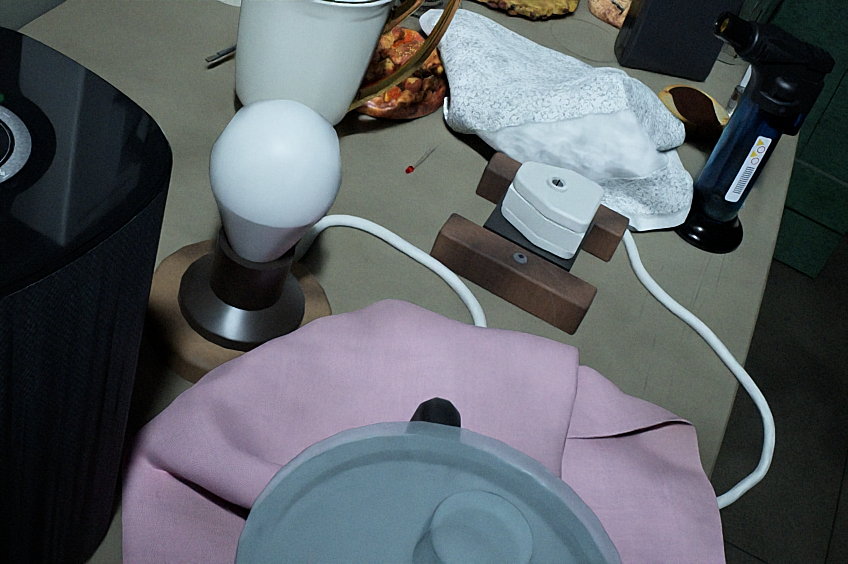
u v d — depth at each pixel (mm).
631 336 532
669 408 495
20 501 314
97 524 383
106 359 307
